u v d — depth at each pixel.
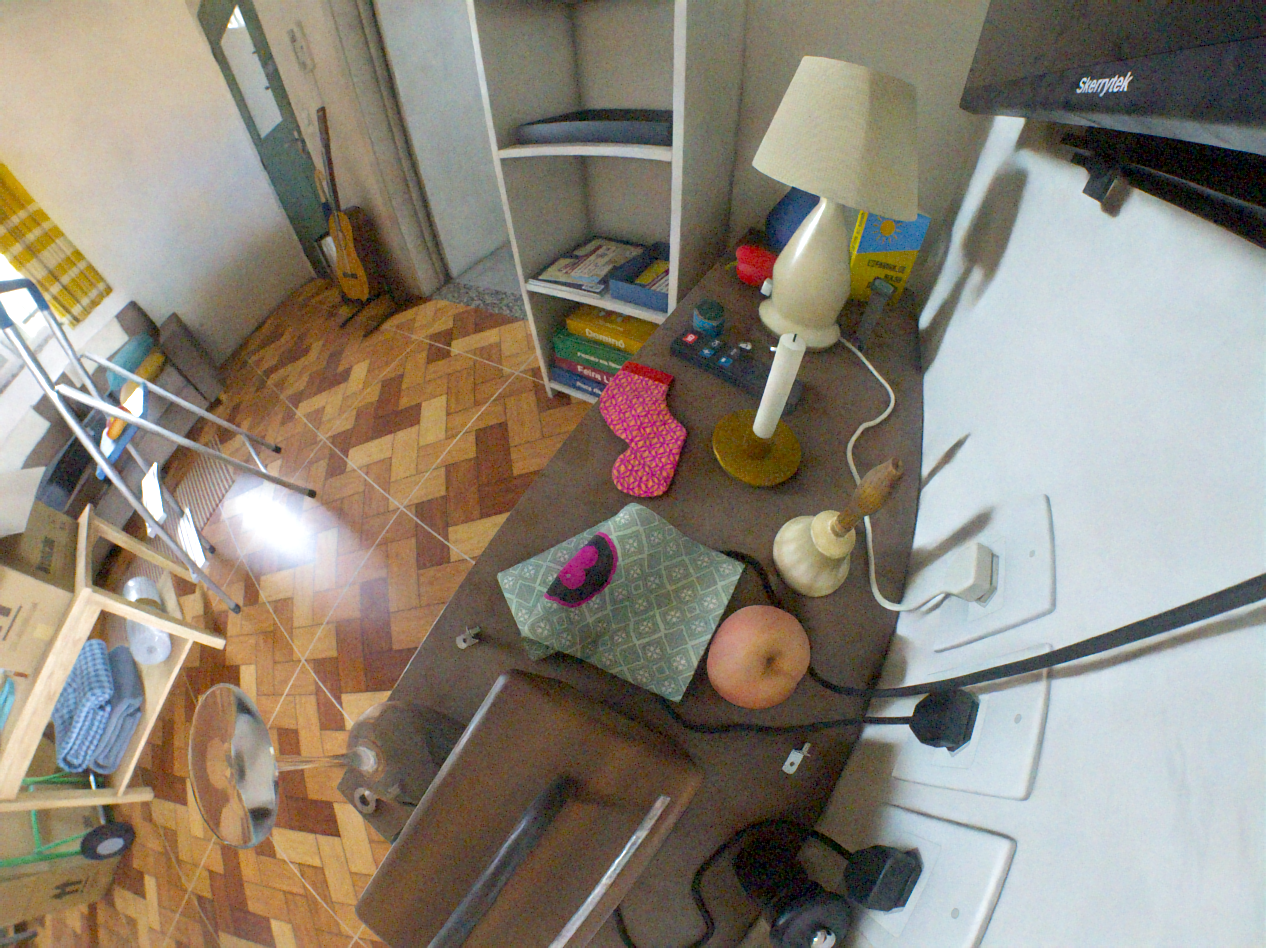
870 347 0.511
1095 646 0.056
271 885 0.360
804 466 0.401
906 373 0.484
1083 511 0.116
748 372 0.445
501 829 0.134
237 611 0.792
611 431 0.428
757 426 0.370
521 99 0.502
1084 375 0.130
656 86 0.533
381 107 0.805
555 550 0.349
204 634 0.656
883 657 0.291
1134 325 0.084
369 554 0.940
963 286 0.369
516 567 0.340
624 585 0.318
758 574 0.343
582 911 0.105
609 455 0.412
